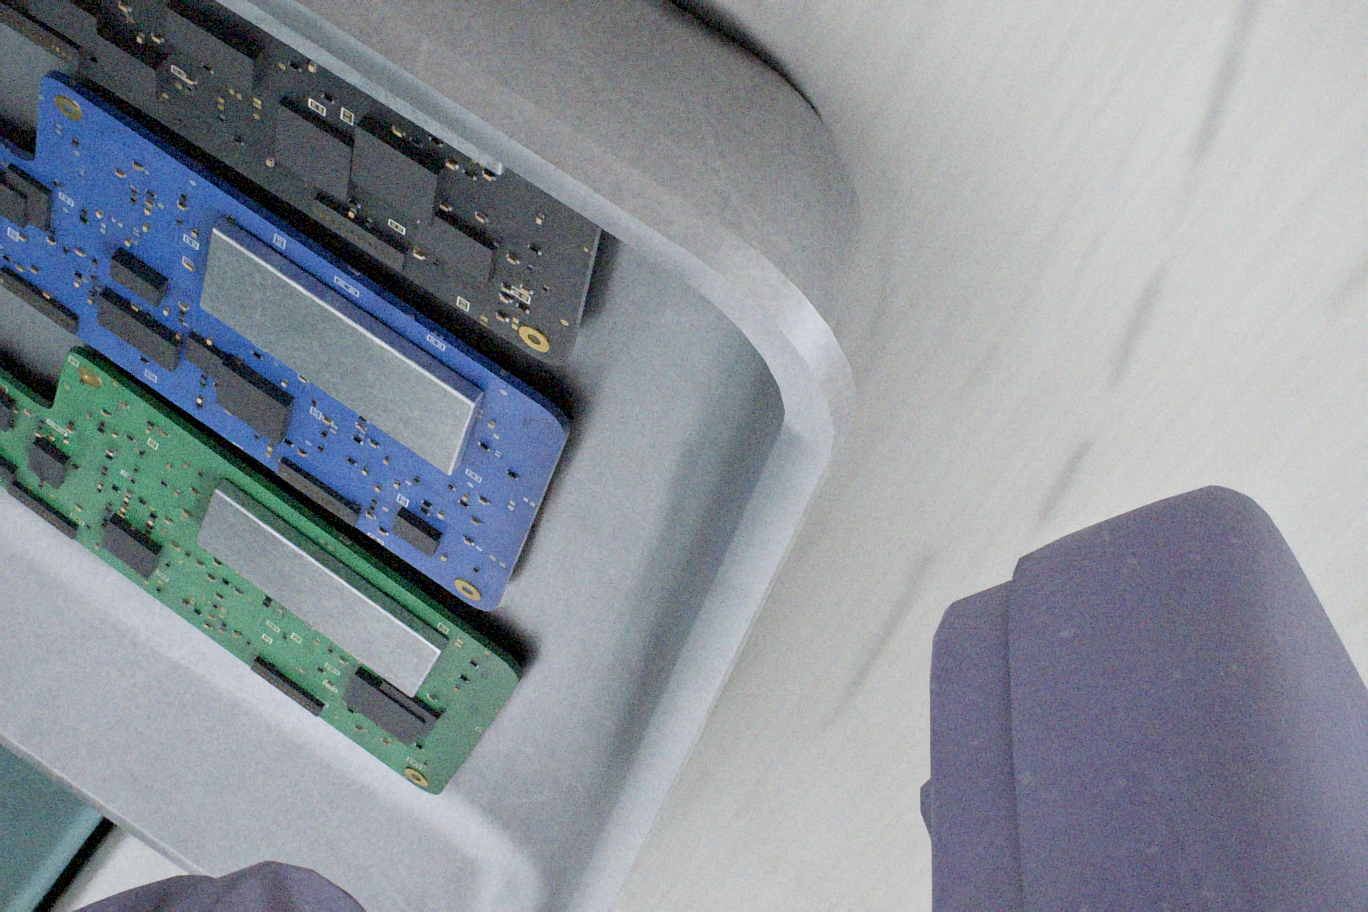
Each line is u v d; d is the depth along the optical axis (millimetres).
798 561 412
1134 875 107
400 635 476
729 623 361
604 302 386
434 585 473
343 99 375
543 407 405
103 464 496
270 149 394
